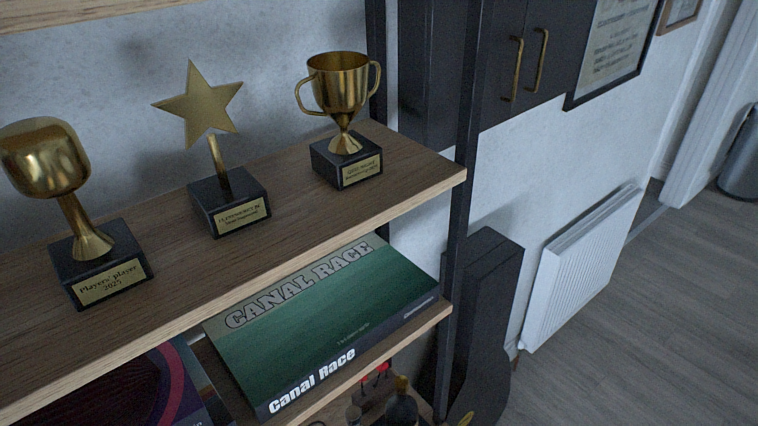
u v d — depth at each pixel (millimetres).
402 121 921
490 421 1826
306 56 730
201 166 700
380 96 803
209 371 770
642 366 2129
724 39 2749
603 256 2075
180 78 621
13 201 560
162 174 666
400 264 893
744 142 3005
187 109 501
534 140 1352
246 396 677
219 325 782
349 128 805
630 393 2022
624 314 2378
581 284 2064
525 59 972
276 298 829
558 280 1806
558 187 1628
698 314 2367
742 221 2970
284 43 695
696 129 2804
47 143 395
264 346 745
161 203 632
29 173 397
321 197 635
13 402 396
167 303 484
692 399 1993
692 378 2074
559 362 2157
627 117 1748
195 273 519
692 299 2449
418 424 1173
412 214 1121
